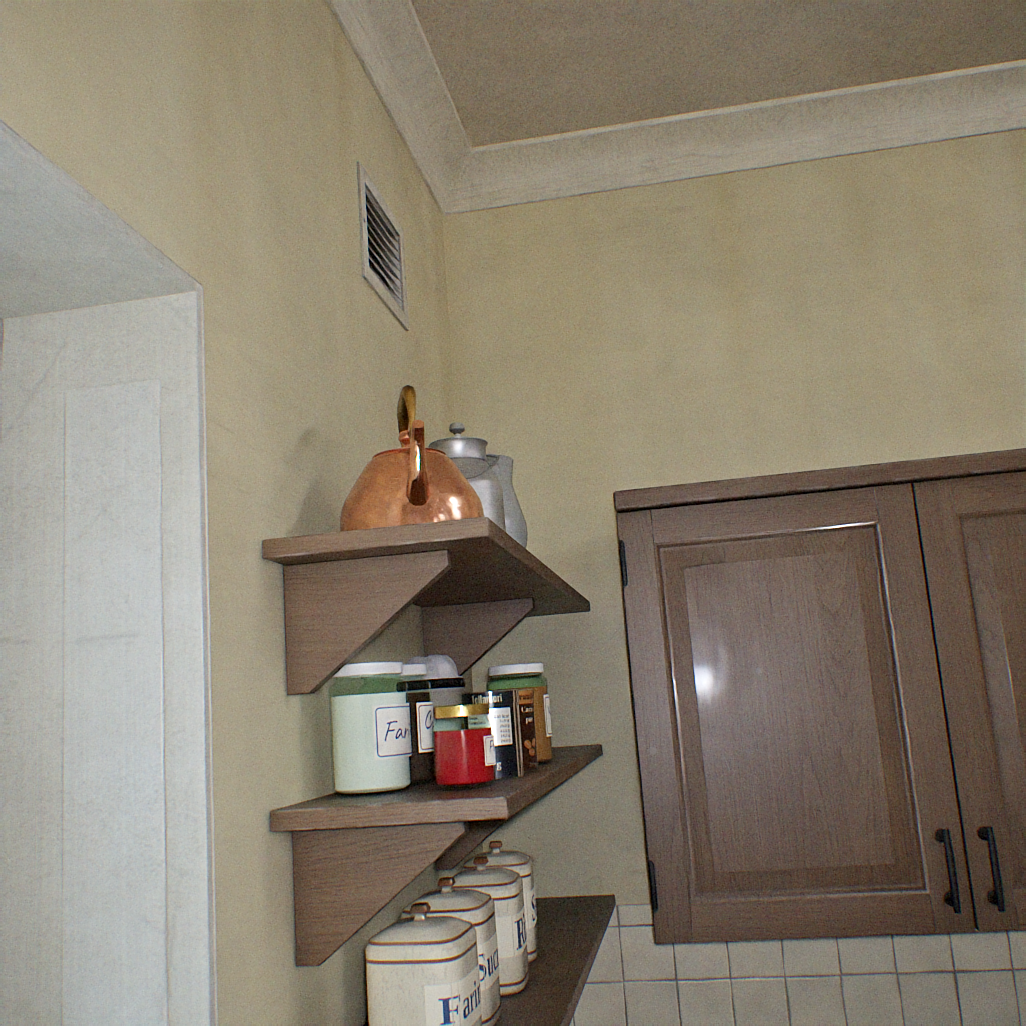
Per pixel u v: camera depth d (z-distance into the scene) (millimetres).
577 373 2241
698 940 1683
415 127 2068
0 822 1000
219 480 1066
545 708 1570
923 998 1920
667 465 2174
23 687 1020
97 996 951
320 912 1126
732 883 1694
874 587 1734
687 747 1742
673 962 2004
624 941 2026
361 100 1768
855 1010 1936
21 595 1037
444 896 1285
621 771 2087
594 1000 2017
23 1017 965
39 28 825
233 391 1123
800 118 2193
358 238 1664
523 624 2170
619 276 2261
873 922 1644
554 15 1850
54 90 837
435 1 1791
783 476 1768
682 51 1982
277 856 1113
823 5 1878
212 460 1055
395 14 1783
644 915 2027
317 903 1128
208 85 1140
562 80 2046
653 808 1729
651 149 2255
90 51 899
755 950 1983
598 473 2196
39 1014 962
